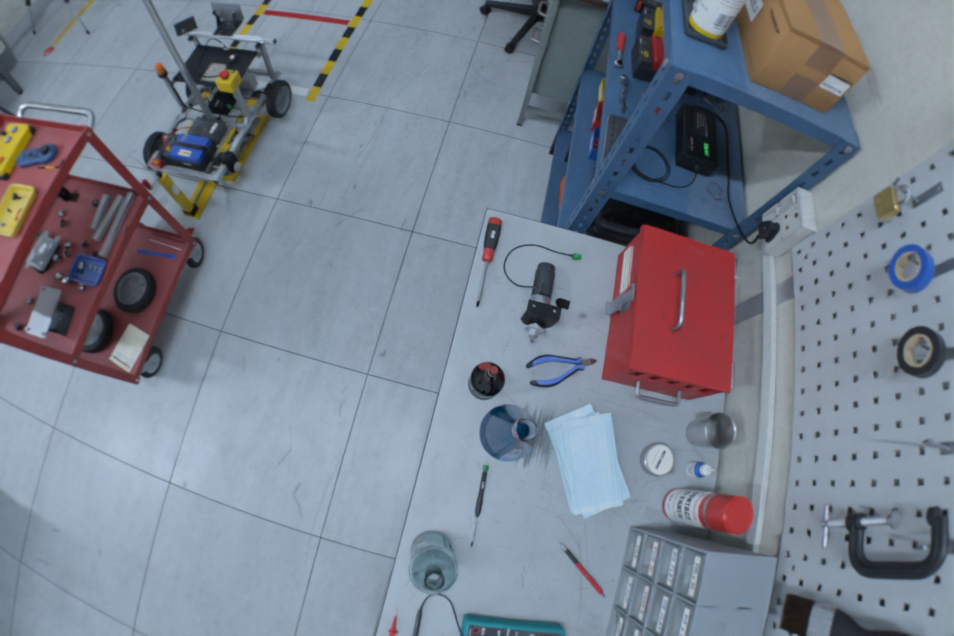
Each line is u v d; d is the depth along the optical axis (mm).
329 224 1778
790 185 738
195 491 1406
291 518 1414
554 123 2042
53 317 1069
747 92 597
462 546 745
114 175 1779
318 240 1752
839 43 502
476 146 1958
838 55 504
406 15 2223
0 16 1859
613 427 835
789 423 669
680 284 786
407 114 1989
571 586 733
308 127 1927
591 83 1493
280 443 1493
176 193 1574
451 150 1940
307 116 1947
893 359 468
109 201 1204
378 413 1558
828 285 631
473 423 818
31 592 1177
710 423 827
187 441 1459
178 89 1961
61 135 908
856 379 545
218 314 1620
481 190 1885
